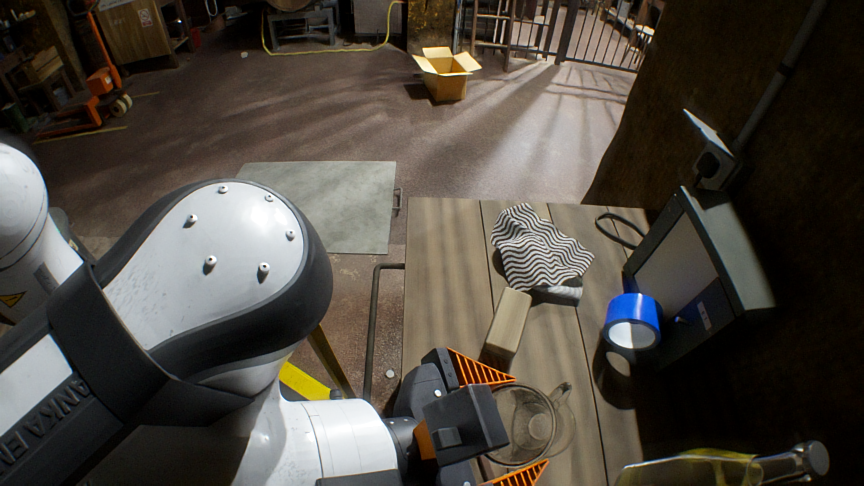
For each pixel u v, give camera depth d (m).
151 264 0.115
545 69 3.194
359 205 1.850
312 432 0.182
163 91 2.886
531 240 0.635
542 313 0.575
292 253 0.147
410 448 0.219
